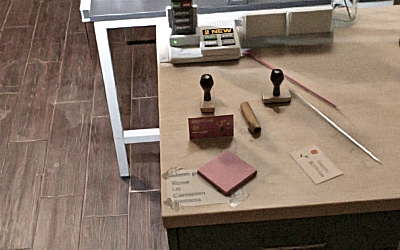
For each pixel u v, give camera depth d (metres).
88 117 2.759
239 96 1.346
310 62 1.425
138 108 2.790
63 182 2.475
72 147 2.622
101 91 2.891
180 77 1.404
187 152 1.226
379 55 1.434
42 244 2.253
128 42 3.152
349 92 1.341
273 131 1.260
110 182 2.465
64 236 2.276
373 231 1.204
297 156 1.204
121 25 2.030
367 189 1.136
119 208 2.364
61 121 2.747
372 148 1.213
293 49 1.465
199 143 1.243
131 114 2.764
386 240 1.224
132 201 2.387
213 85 1.378
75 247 2.237
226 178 1.156
